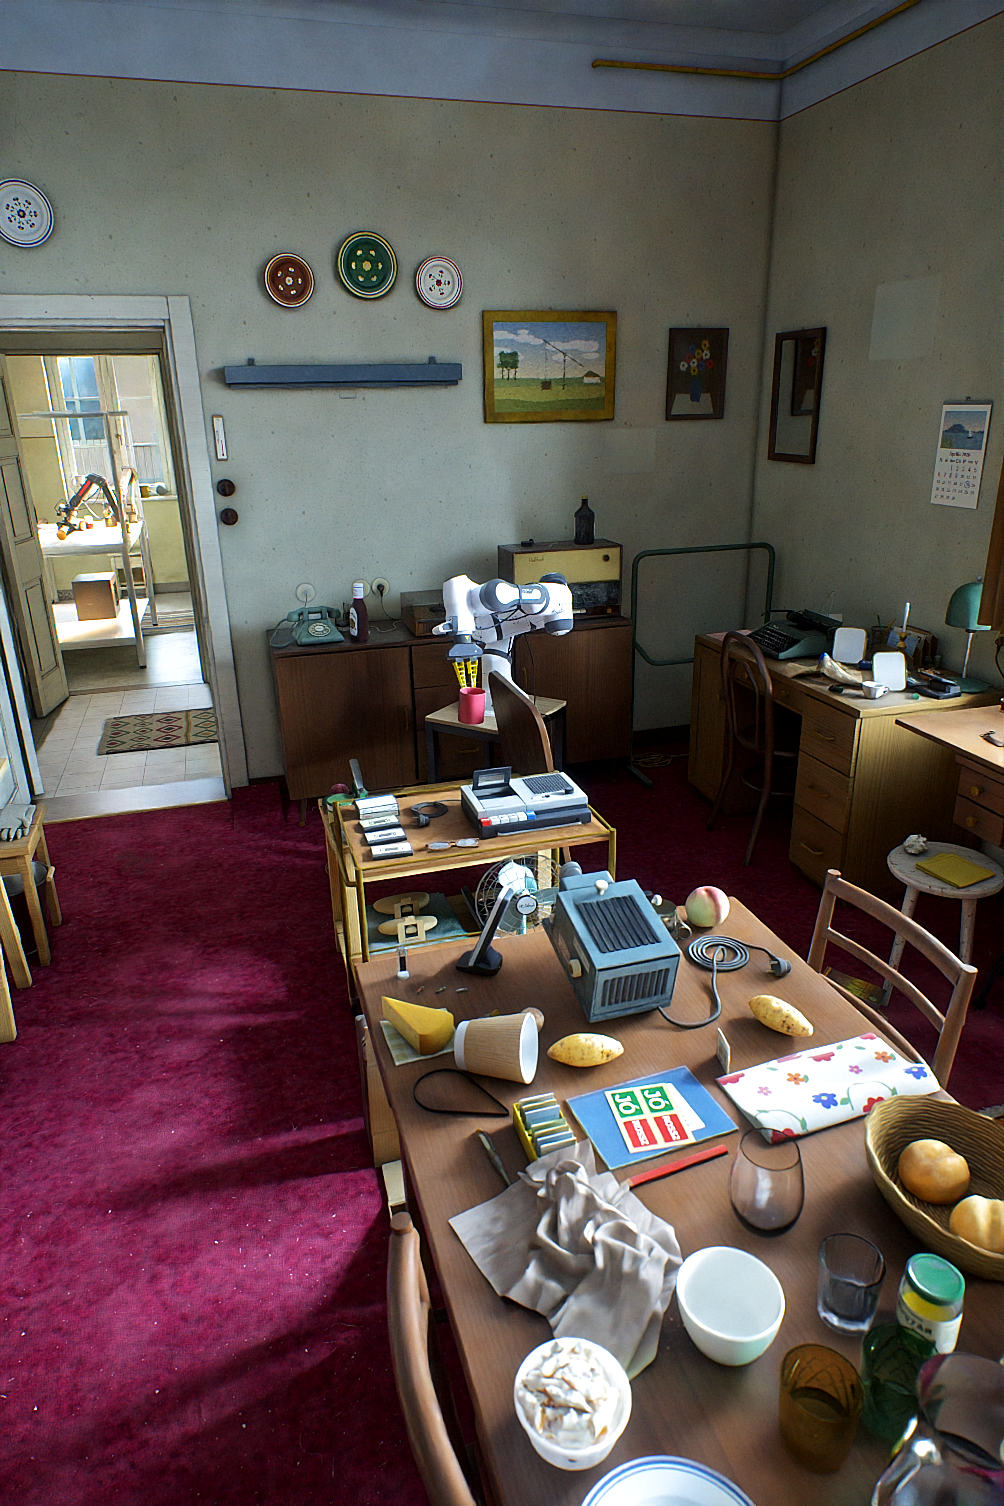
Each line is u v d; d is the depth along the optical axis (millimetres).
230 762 4359
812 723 3350
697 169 4102
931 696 3203
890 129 3507
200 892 3584
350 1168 2277
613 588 4246
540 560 4091
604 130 3941
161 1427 1708
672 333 4290
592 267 4110
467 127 3789
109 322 3654
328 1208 2165
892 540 3762
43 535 6763
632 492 4506
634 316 4233
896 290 3576
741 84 4039
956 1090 2489
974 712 3021
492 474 4282
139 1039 2758
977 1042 2670
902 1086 1385
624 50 3863
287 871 3731
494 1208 1216
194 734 5300
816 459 4169
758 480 4630
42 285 3551
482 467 4259
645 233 4127
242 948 3209
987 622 3033
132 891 3602
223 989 2986
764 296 4377
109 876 3721
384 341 3964
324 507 4116
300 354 3887
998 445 3203
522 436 4265
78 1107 2495
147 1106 2493
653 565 4665
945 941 3163
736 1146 1310
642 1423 959
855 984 2769
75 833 4104
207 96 3506
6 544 5270
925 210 3390
